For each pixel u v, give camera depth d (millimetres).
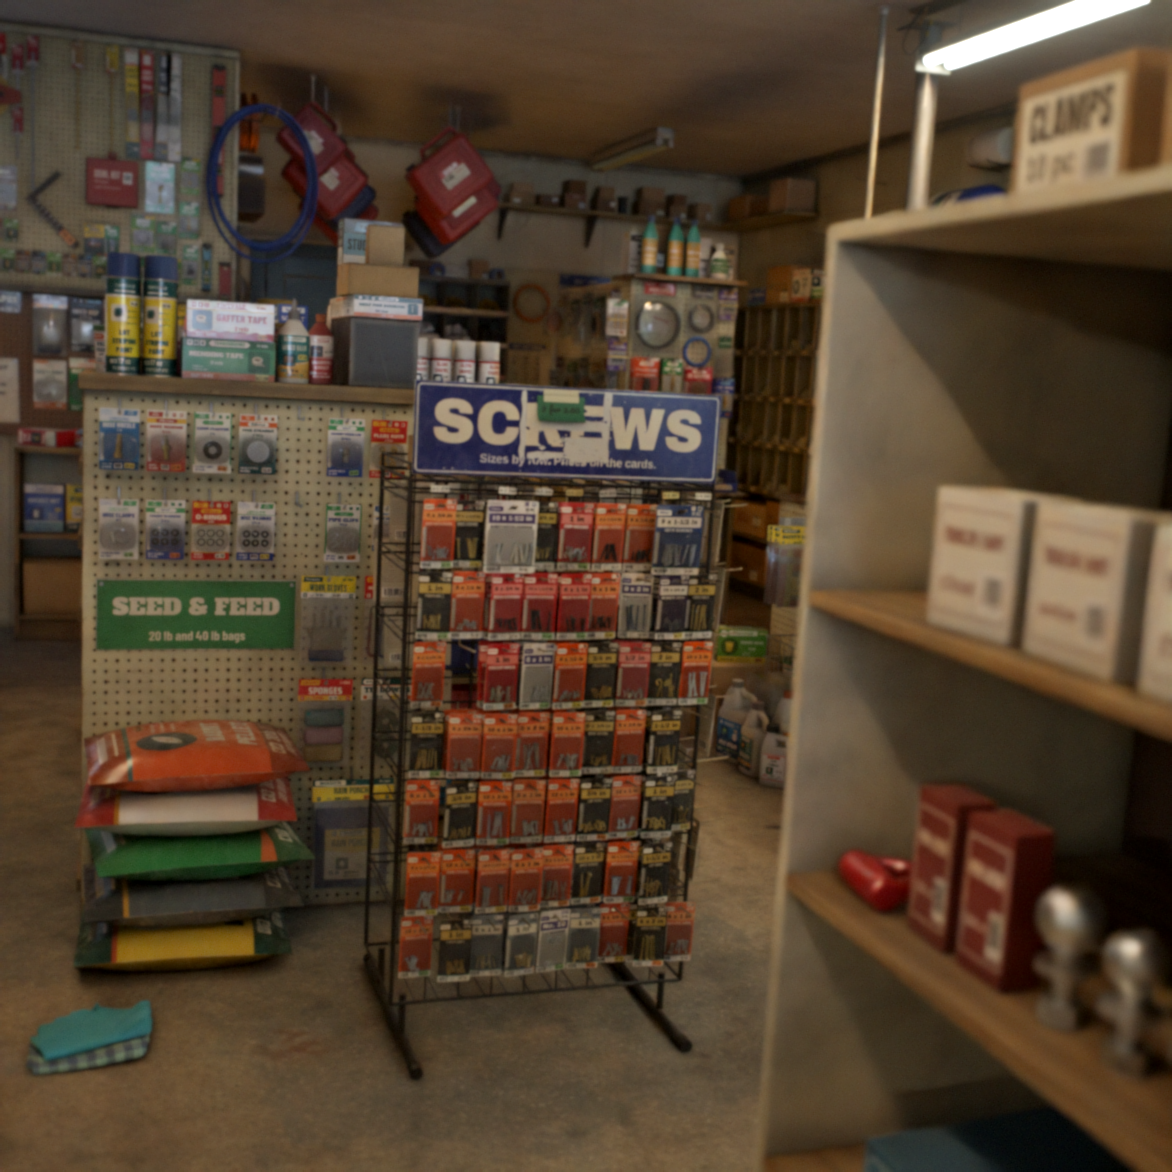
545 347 9743
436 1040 2891
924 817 1409
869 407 1526
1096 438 1622
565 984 3191
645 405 2783
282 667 3454
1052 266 1570
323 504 3424
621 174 9745
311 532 3425
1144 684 1073
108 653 3322
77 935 3309
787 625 5438
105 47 6599
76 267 6705
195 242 6852
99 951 3063
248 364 3301
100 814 3021
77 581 6633
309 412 3380
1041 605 1199
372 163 9221
